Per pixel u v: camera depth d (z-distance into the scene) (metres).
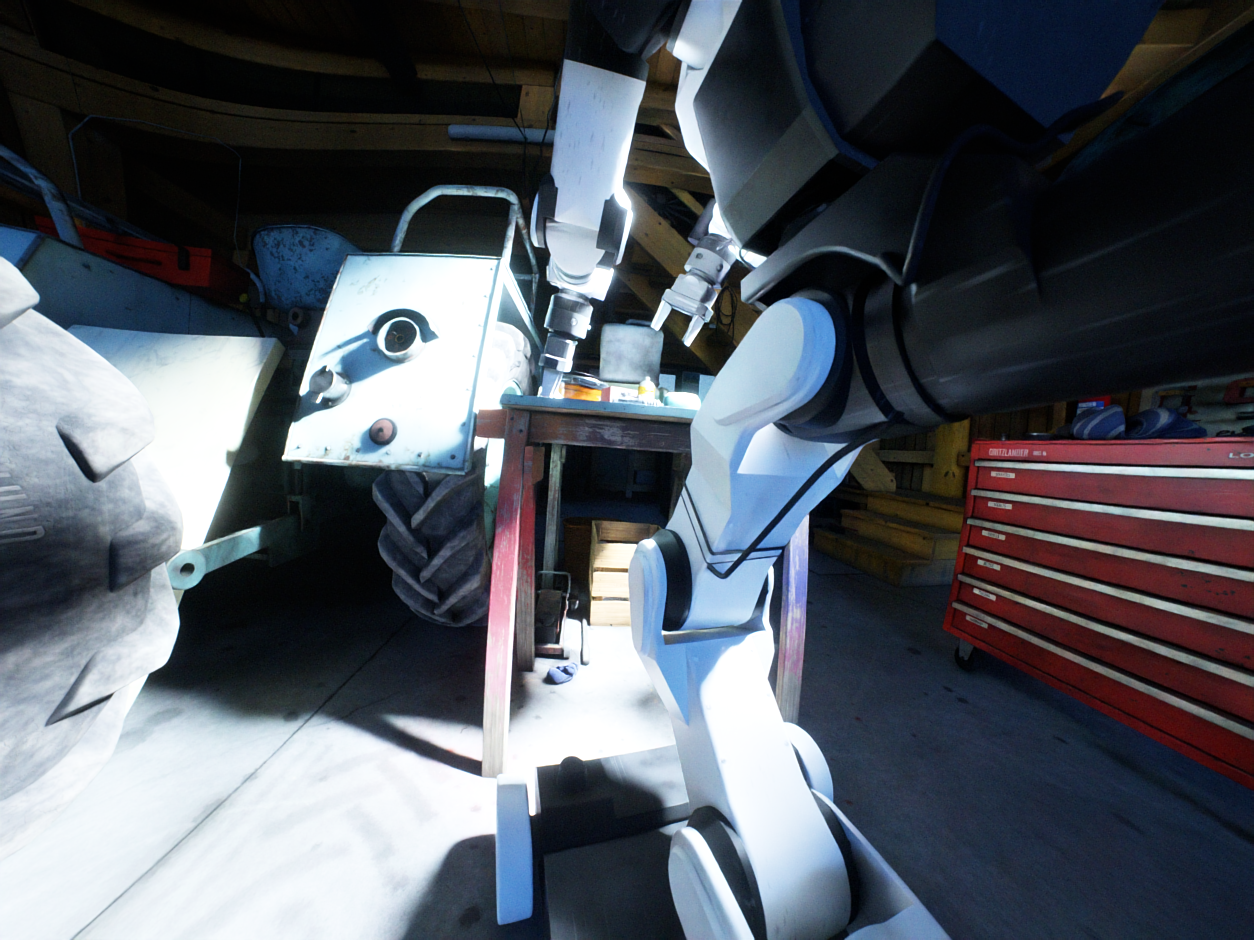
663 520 3.813
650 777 0.542
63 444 0.315
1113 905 0.502
